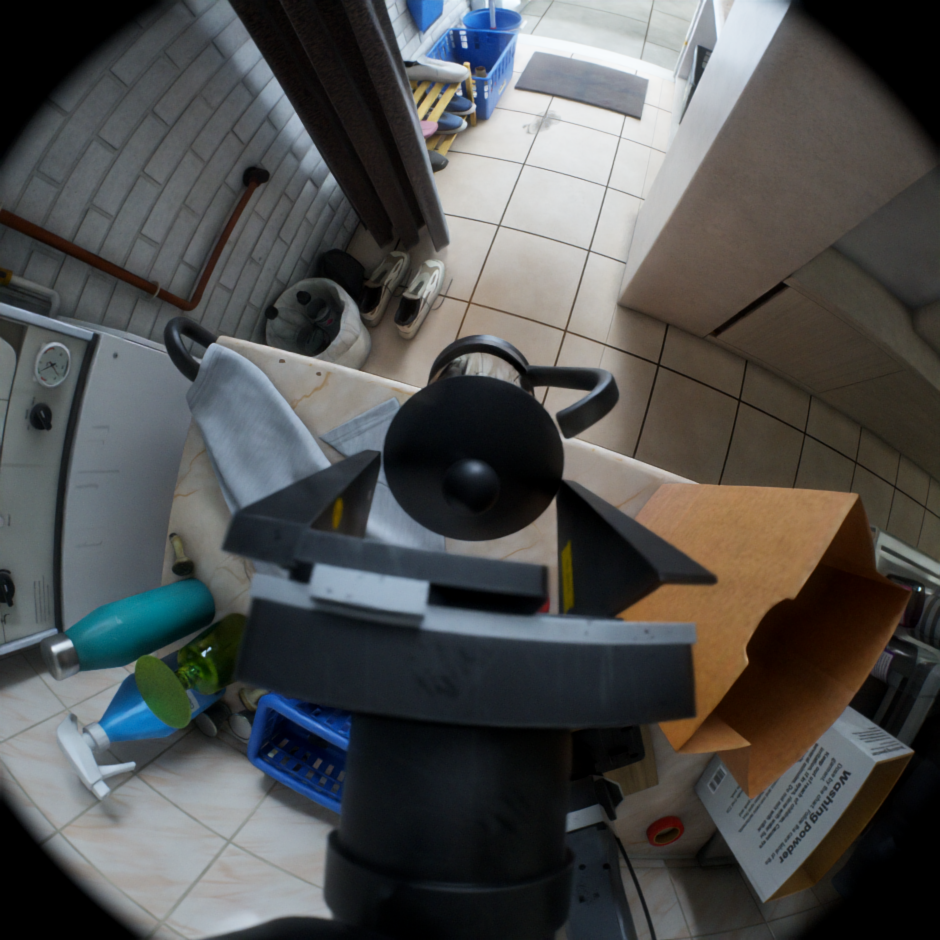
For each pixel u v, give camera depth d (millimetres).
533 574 81
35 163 236
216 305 874
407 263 1328
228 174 690
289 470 446
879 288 675
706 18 745
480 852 55
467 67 987
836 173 370
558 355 1313
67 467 353
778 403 1239
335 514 106
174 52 331
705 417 1268
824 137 319
